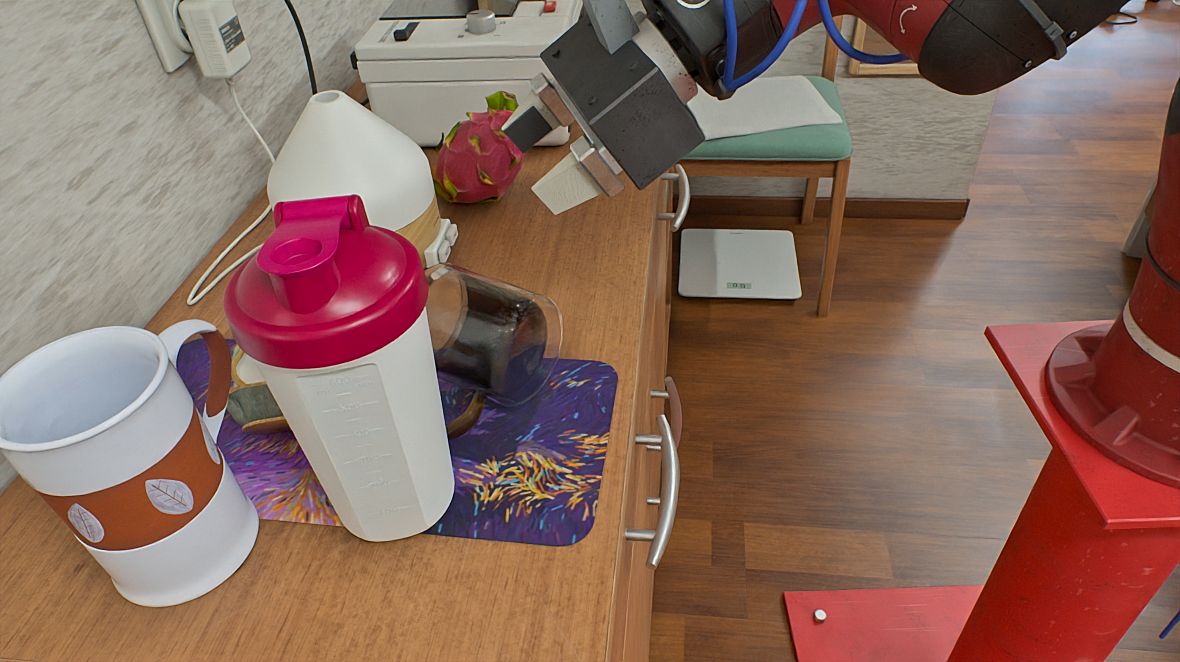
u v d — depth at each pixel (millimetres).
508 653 409
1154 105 2627
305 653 415
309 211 374
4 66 520
